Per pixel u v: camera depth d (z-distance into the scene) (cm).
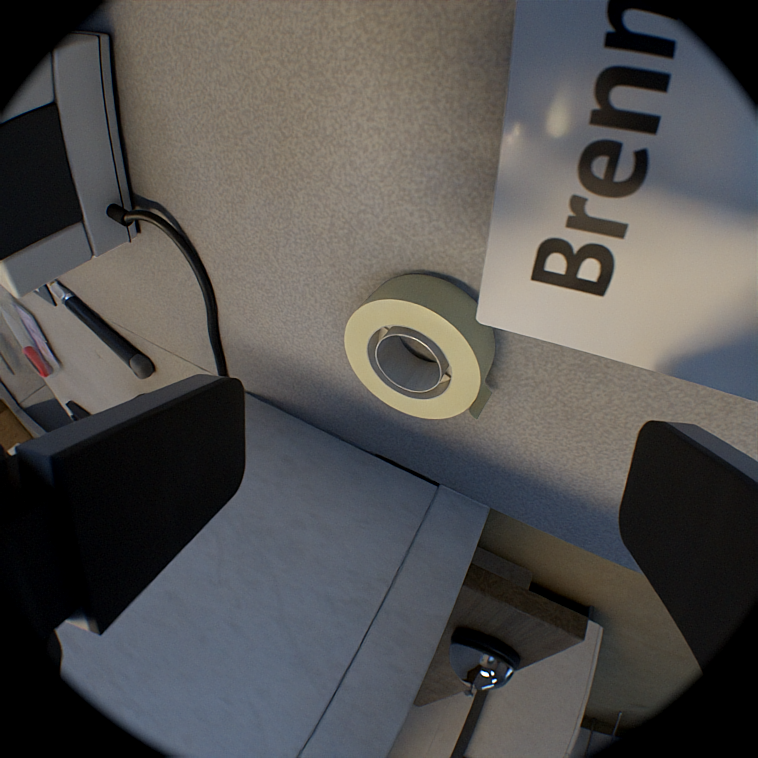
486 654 40.3
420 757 116.1
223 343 23.9
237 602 16.9
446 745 119.2
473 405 14.7
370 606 17.2
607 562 137.9
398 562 18.7
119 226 19.5
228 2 11.0
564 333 7.4
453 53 9.5
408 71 10.2
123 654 14.7
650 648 162.5
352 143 12.3
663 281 6.0
